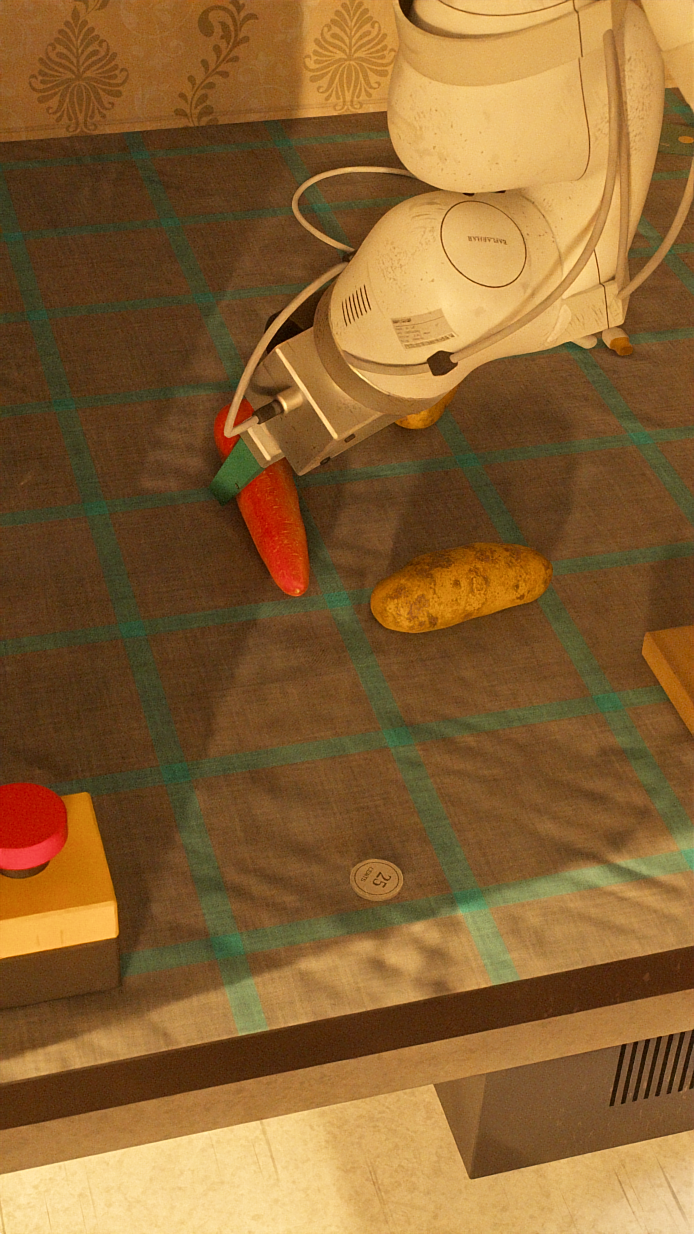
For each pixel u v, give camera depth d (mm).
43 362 1187
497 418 1157
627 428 1154
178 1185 1508
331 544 1049
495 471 1112
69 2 1382
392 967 812
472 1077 1469
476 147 775
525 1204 1507
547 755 921
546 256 848
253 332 1227
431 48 751
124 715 931
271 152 1439
